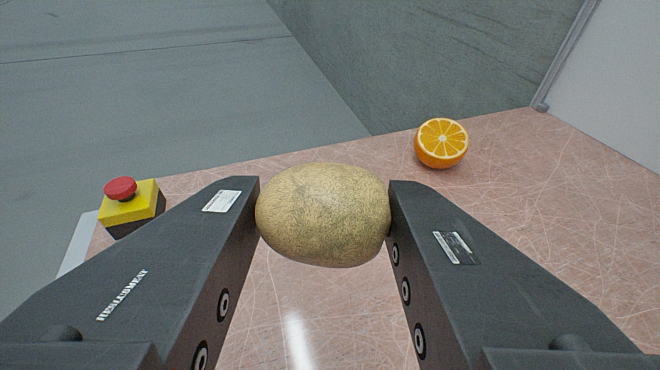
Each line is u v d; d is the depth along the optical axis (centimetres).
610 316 35.5
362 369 31.1
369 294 37.4
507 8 82.0
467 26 96.9
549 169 56.4
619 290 38.0
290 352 32.3
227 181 10.5
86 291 5.9
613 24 57.0
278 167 56.3
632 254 42.1
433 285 6.4
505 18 83.3
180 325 5.3
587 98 64.0
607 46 58.6
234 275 8.3
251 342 33.1
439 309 6.1
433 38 114.2
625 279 39.2
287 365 31.4
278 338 33.4
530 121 69.8
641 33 53.4
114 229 41.8
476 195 50.9
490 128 67.4
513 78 84.9
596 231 45.2
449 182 53.4
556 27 71.0
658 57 52.0
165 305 5.6
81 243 43.3
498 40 86.9
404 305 8.6
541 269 7.0
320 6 234.8
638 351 5.2
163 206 47.3
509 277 6.7
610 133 61.3
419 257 7.4
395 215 10.0
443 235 8.0
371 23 159.6
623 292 37.8
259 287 38.0
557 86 69.5
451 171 55.8
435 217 8.8
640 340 33.5
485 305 5.9
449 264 7.0
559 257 41.7
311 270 39.9
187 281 6.2
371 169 56.1
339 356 32.1
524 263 7.2
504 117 71.2
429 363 6.5
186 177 54.0
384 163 57.5
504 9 83.0
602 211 48.3
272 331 34.0
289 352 32.3
